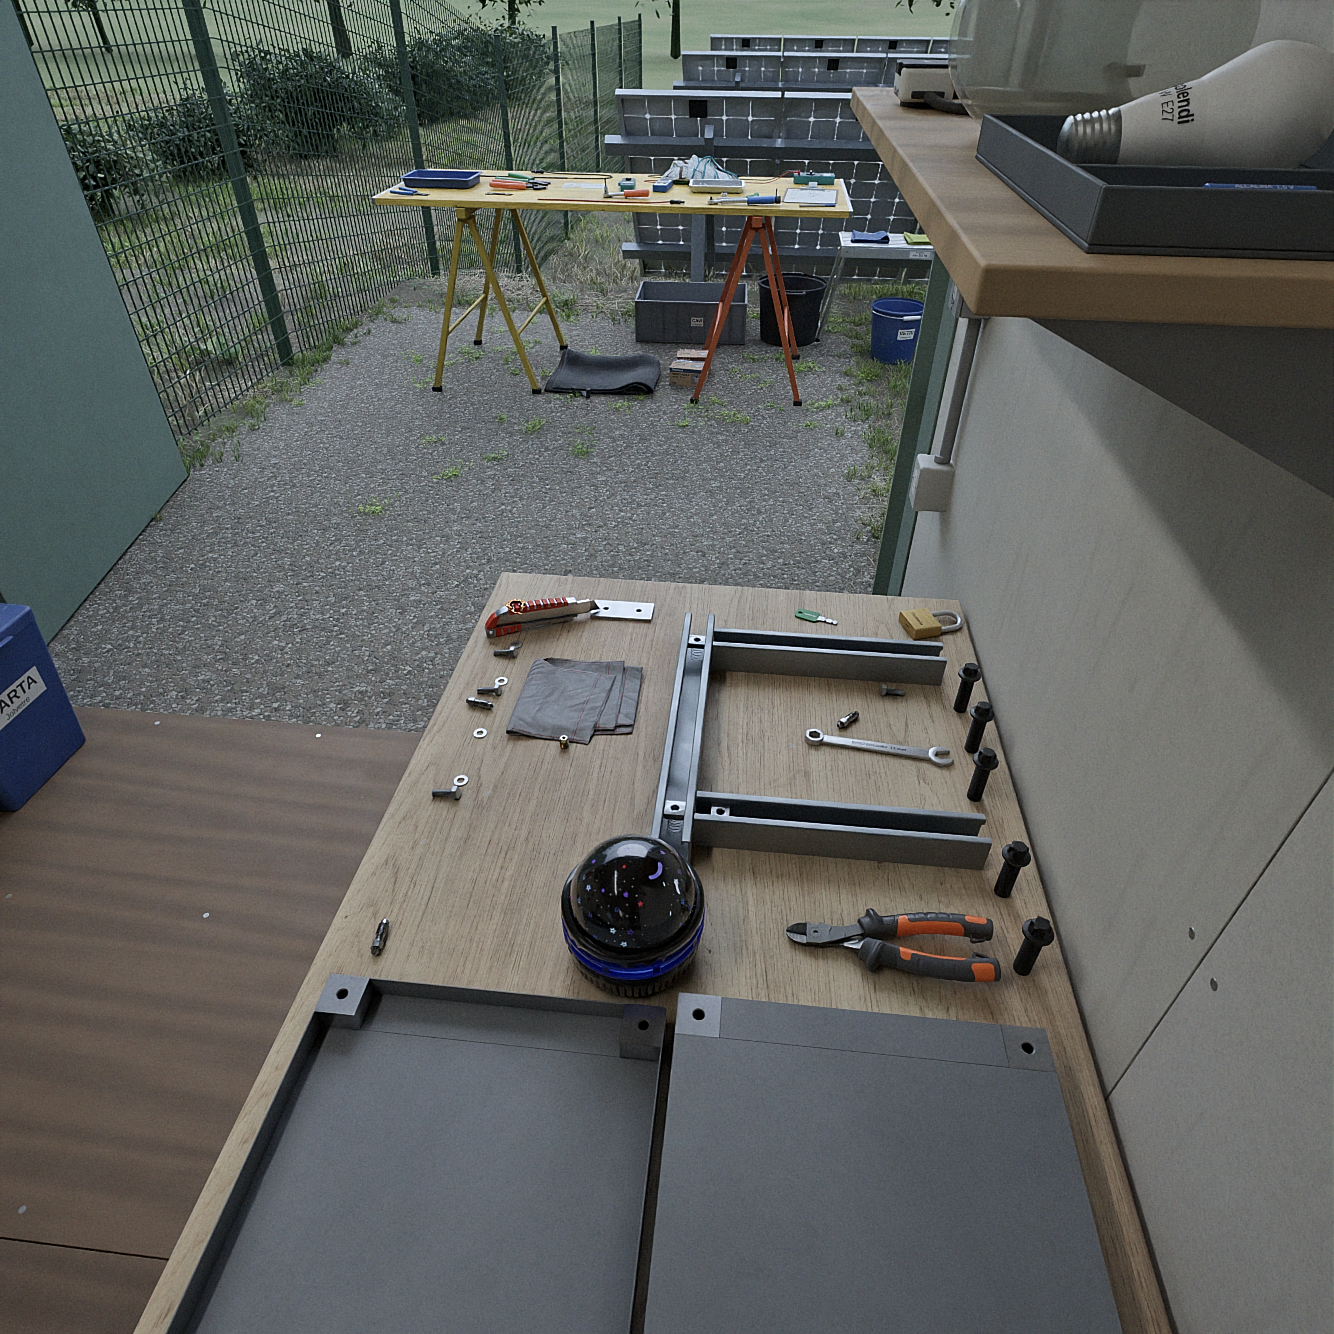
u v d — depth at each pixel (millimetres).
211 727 2219
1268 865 531
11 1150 1410
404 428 3746
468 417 3847
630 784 973
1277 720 529
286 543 2963
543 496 3251
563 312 5116
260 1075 710
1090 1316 543
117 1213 1339
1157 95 400
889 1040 686
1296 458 383
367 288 5497
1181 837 631
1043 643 943
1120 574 763
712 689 1107
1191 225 303
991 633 1139
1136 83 801
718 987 776
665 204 3509
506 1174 651
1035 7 1137
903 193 487
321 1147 665
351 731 2211
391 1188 642
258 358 4445
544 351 4557
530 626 1203
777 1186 601
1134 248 309
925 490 1430
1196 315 302
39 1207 1344
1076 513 875
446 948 805
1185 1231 590
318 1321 578
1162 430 704
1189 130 395
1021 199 394
